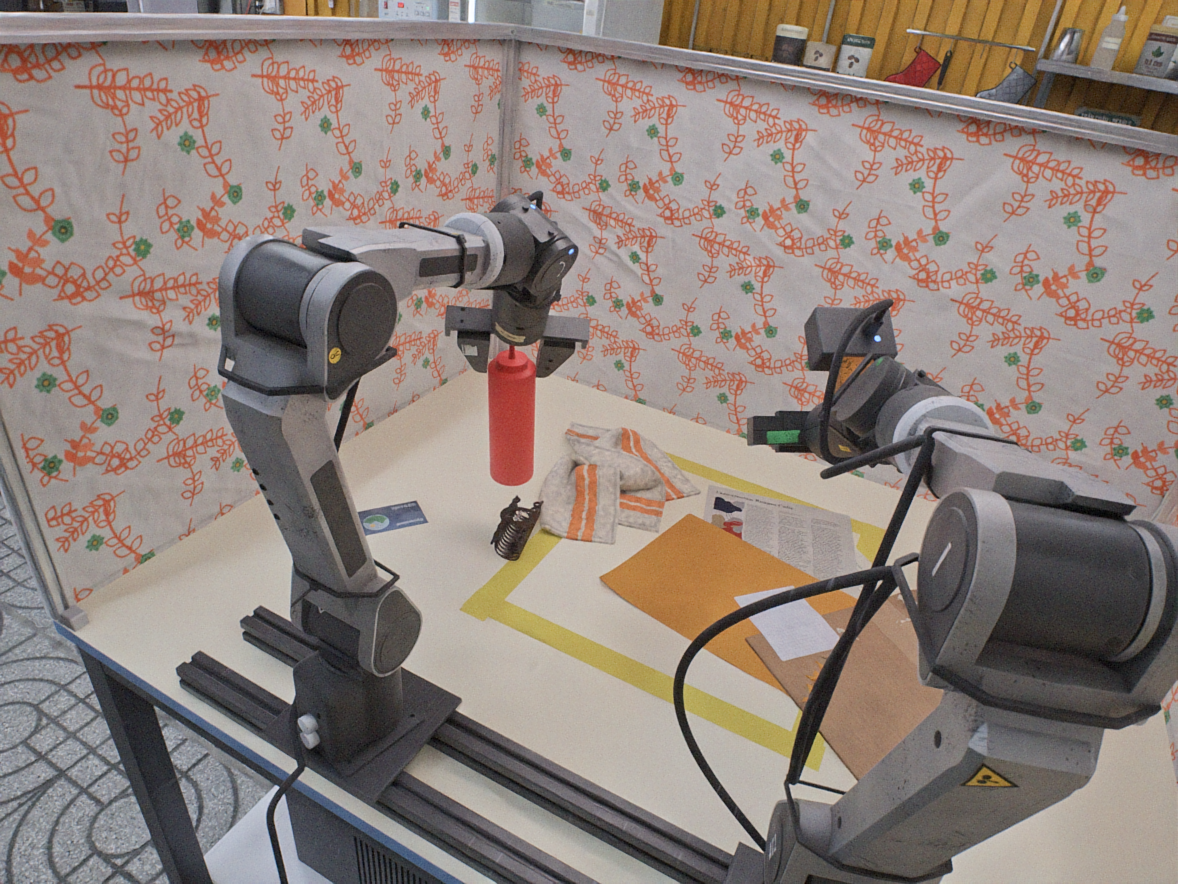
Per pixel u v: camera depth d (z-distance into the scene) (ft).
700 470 3.893
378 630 1.895
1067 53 8.228
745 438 4.227
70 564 2.586
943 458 1.287
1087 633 0.924
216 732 2.327
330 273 1.389
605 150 3.860
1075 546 0.923
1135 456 3.341
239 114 2.597
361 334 1.458
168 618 2.652
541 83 3.856
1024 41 8.807
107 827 4.539
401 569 3.011
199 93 2.436
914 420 1.464
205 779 4.896
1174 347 3.088
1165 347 3.104
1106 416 3.327
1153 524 0.968
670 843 2.052
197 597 2.754
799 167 3.469
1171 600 0.901
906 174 3.277
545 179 4.087
